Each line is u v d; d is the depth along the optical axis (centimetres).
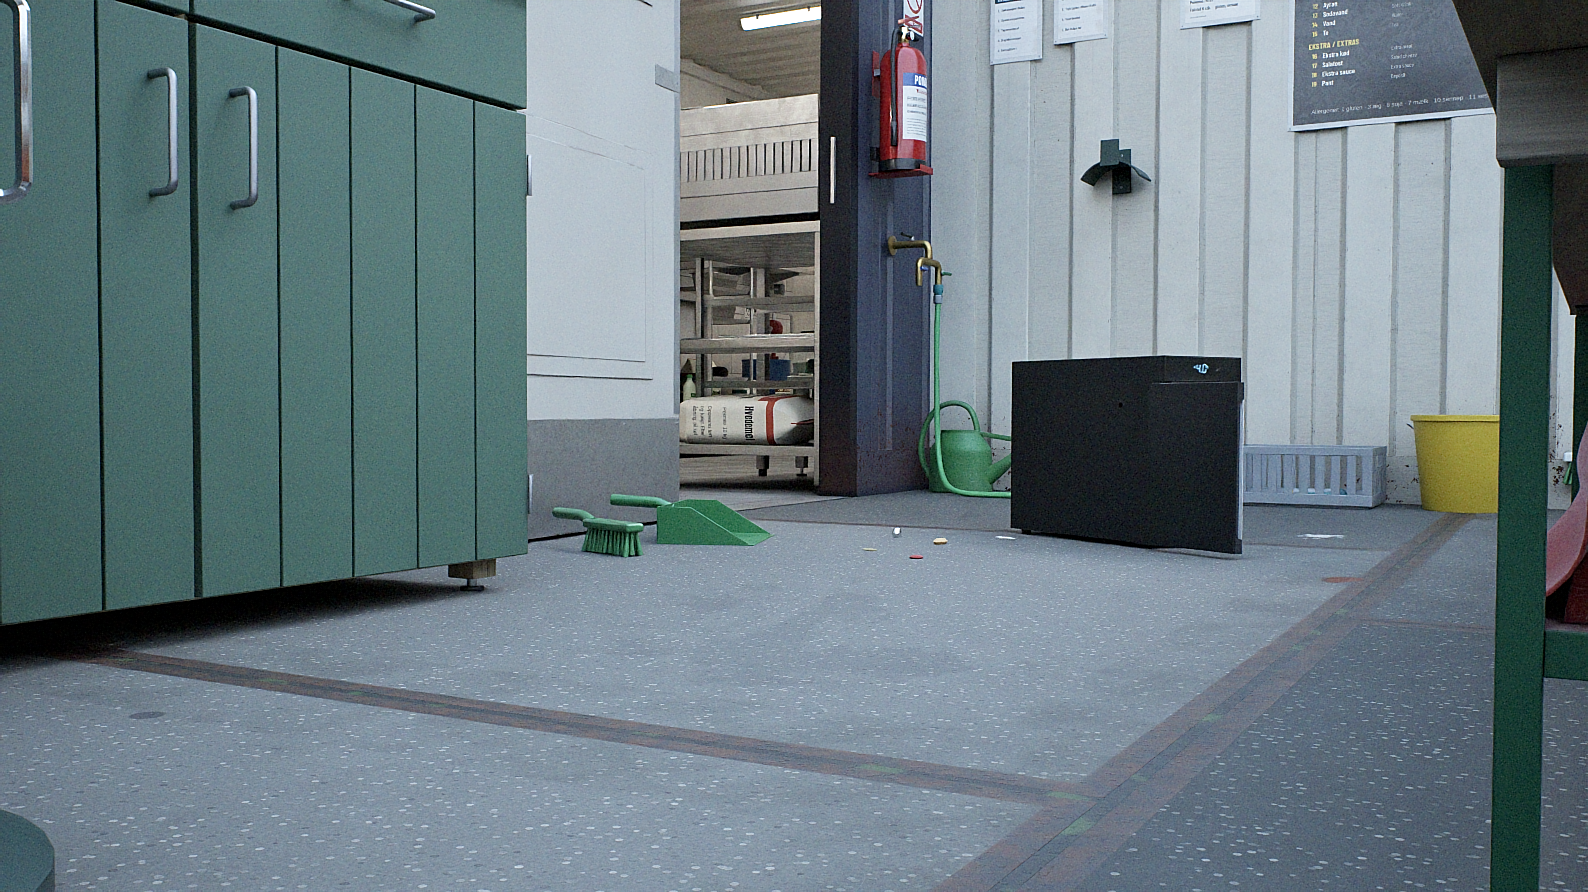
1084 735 118.4
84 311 148.3
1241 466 255.7
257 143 162.4
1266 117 423.9
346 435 179.9
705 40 832.4
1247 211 428.3
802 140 442.1
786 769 107.0
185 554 159.6
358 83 180.5
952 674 145.3
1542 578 70.8
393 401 186.9
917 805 97.4
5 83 140.4
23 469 142.8
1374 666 150.6
